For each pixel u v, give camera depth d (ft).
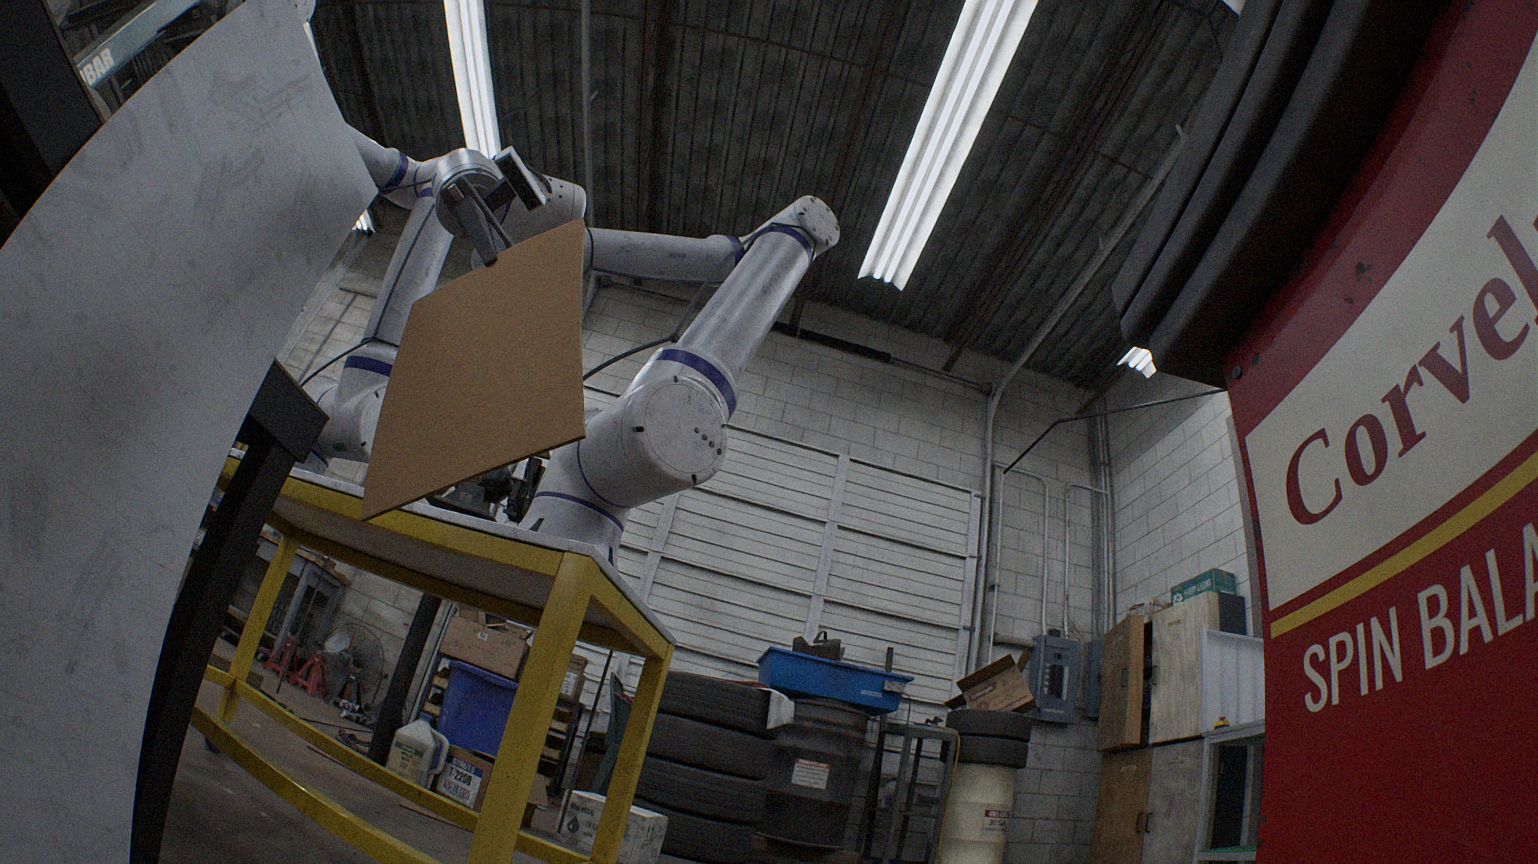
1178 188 1.158
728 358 3.202
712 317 3.311
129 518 1.260
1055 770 13.608
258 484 1.996
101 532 1.137
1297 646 0.767
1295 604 0.803
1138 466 16.996
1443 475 0.504
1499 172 0.359
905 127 13.965
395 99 15.502
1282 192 0.834
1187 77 10.451
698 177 16.689
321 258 2.189
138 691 1.197
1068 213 14.727
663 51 13.279
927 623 15.162
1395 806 0.420
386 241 18.609
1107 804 11.680
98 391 1.130
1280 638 0.820
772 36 12.614
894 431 17.905
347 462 14.702
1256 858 0.657
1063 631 15.580
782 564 15.391
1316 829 0.555
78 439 1.055
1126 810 10.946
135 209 1.178
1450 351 0.503
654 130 15.373
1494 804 0.248
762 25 12.410
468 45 10.263
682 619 14.325
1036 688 14.304
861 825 11.627
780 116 14.493
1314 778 0.611
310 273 2.131
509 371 1.583
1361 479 0.691
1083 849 12.533
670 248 3.840
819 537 15.898
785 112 14.362
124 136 1.052
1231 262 1.013
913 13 11.288
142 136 1.127
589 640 3.533
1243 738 8.497
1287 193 0.827
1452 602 0.444
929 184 11.355
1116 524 17.390
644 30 11.745
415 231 3.909
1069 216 14.795
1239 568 11.533
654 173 16.640
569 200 2.874
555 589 2.293
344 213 2.297
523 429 1.453
